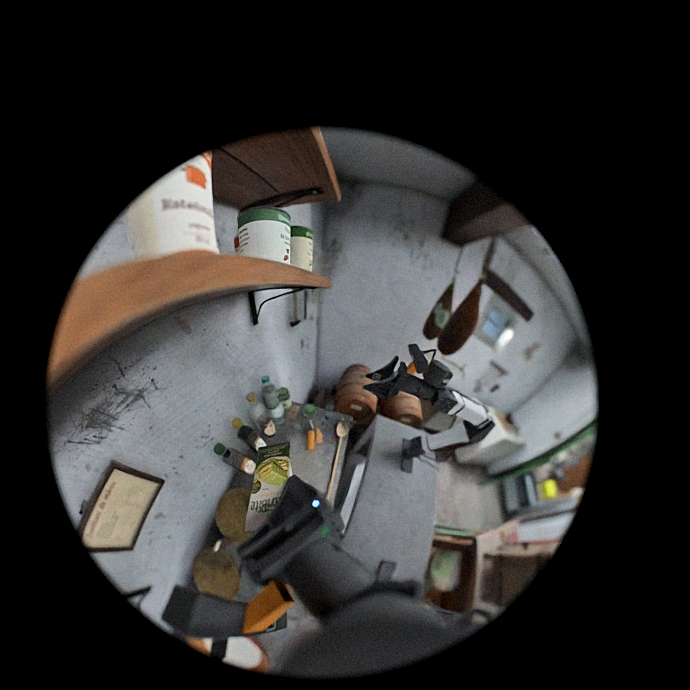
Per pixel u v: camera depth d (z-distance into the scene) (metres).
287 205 0.117
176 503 0.180
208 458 0.313
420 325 0.835
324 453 0.570
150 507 0.099
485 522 0.593
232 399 0.394
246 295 0.298
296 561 0.055
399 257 0.518
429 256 0.424
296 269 0.121
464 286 0.447
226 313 0.263
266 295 0.380
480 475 1.063
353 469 1.108
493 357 0.656
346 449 1.433
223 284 0.054
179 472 0.206
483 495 0.850
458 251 0.293
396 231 0.380
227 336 0.300
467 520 0.707
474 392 1.008
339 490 1.004
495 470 0.915
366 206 0.293
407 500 0.424
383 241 0.466
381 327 0.977
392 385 0.310
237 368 0.382
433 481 0.469
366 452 1.416
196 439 0.266
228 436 0.401
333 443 0.607
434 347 0.914
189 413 0.238
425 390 0.288
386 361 1.206
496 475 0.934
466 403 0.254
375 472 0.520
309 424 0.658
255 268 0.069
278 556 0.055
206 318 0.214
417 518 0.363
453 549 0.291
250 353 0.423
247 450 0.539
